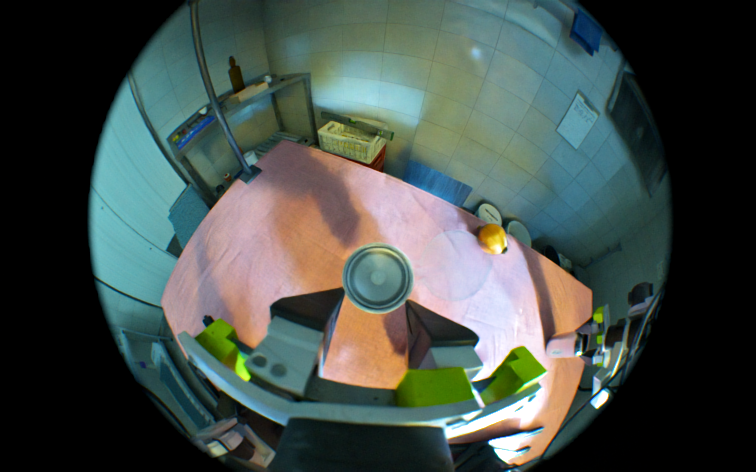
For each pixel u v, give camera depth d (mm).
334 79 917
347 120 968
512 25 227
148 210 353
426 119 942
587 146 398
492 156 907
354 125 975
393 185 396
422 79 734
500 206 1165
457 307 259
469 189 1204
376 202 365
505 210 1164
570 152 519
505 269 302
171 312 139
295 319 54
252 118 1099
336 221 332
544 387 120
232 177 1115
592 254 764
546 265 310
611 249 527
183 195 619
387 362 205
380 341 224
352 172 408
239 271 250
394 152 1277
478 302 264
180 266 211
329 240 310
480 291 276
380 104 983
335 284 268
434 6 325
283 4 344
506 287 280
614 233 451
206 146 781
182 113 420
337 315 88
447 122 892
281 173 393
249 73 769
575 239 853
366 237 320
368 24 517
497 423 100
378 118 1083
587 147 401
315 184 379
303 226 319
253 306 222
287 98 1180
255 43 587
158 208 451
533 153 712
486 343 219
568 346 122
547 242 1104
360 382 182
